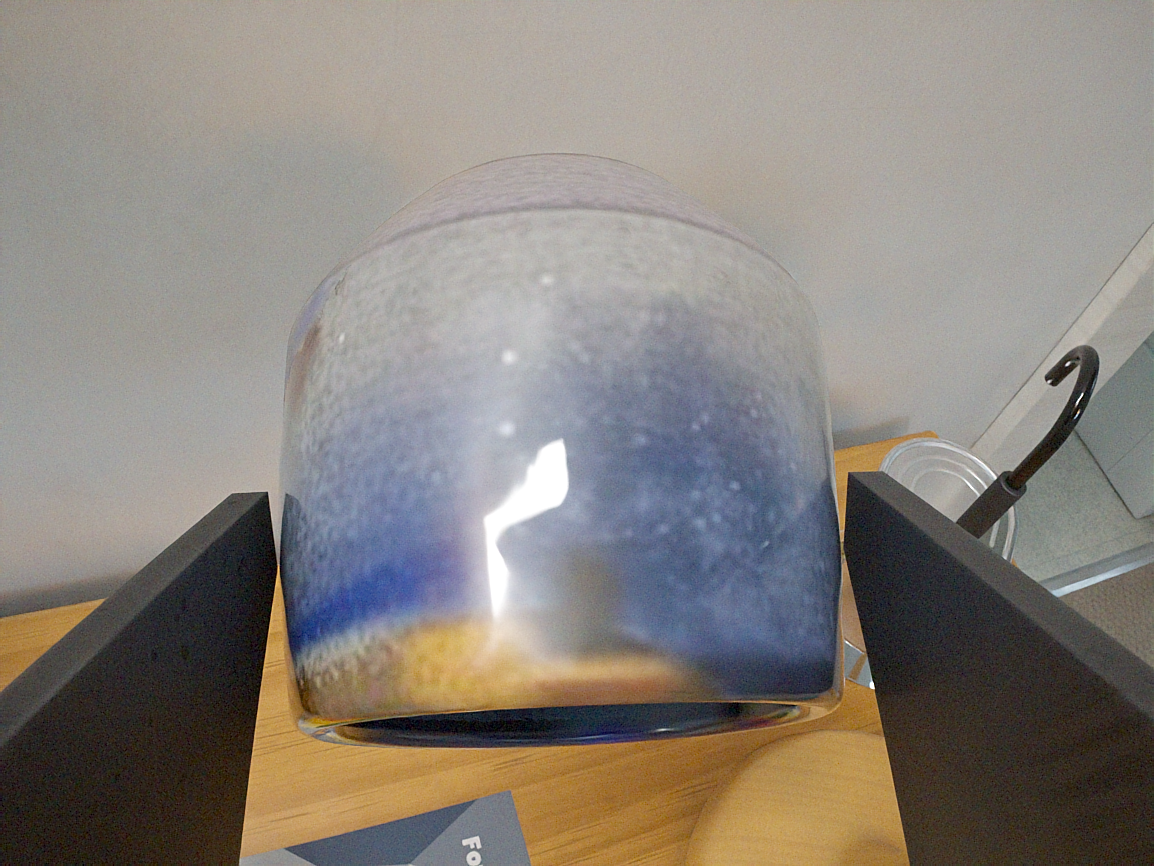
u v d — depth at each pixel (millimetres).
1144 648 1293
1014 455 548
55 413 270
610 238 87
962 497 352
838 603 94
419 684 75
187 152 211
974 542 76
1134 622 1321
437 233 89
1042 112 298
